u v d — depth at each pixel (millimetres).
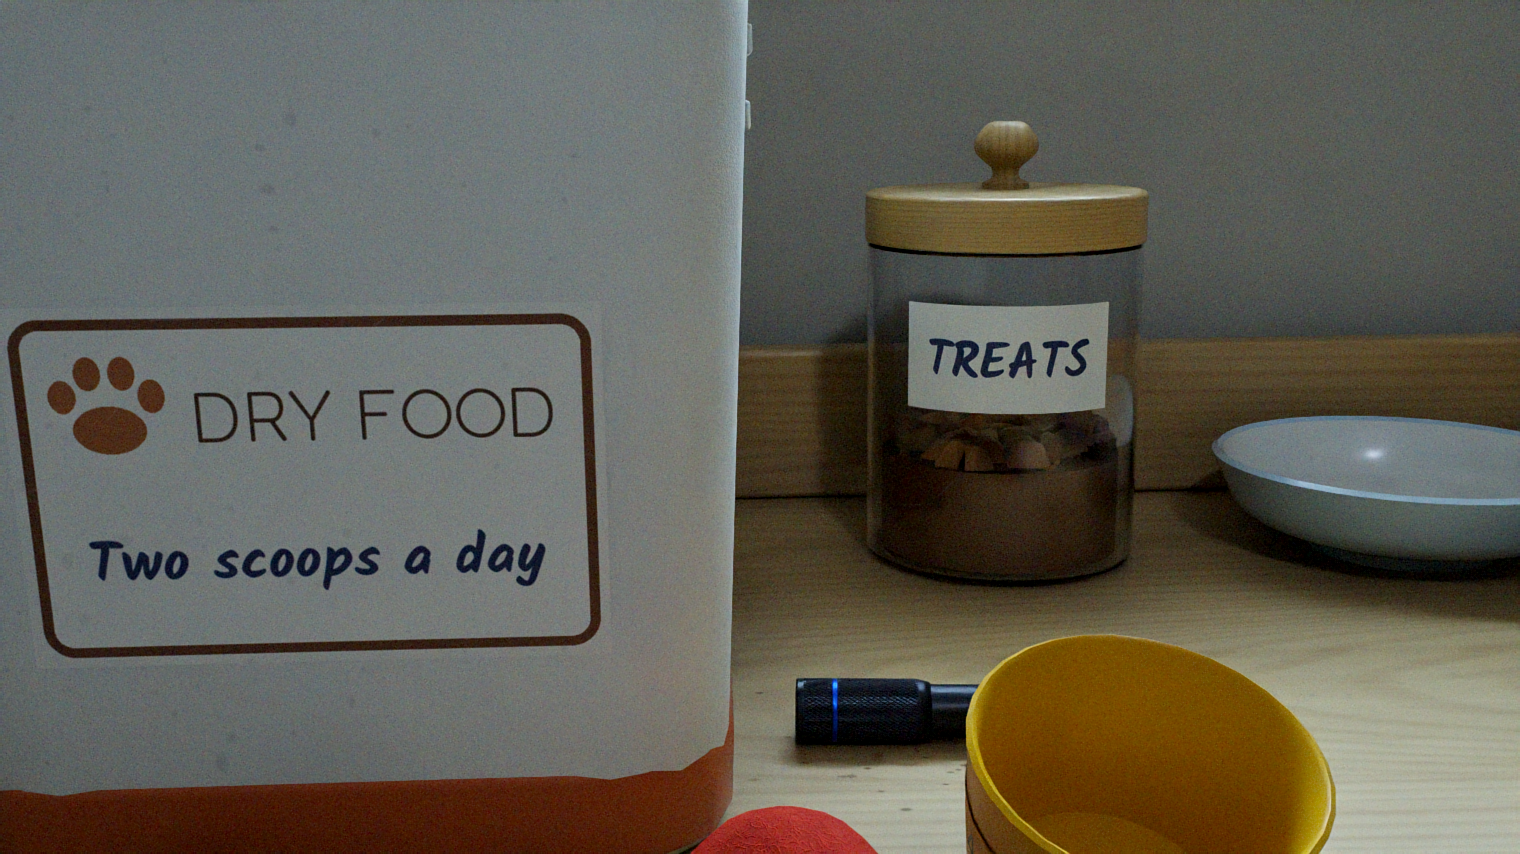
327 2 272
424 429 291
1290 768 273
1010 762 291
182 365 286
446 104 277
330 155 278
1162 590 496
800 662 436
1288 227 629
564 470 294
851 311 629
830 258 624
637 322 289
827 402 604
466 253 283
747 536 560
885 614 475
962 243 478
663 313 290
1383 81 618
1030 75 612
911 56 609
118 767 305
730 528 318
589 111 278
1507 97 622
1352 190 627
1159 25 610
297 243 282
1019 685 285
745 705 406
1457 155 626
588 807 310
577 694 305
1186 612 475
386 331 286
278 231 281
